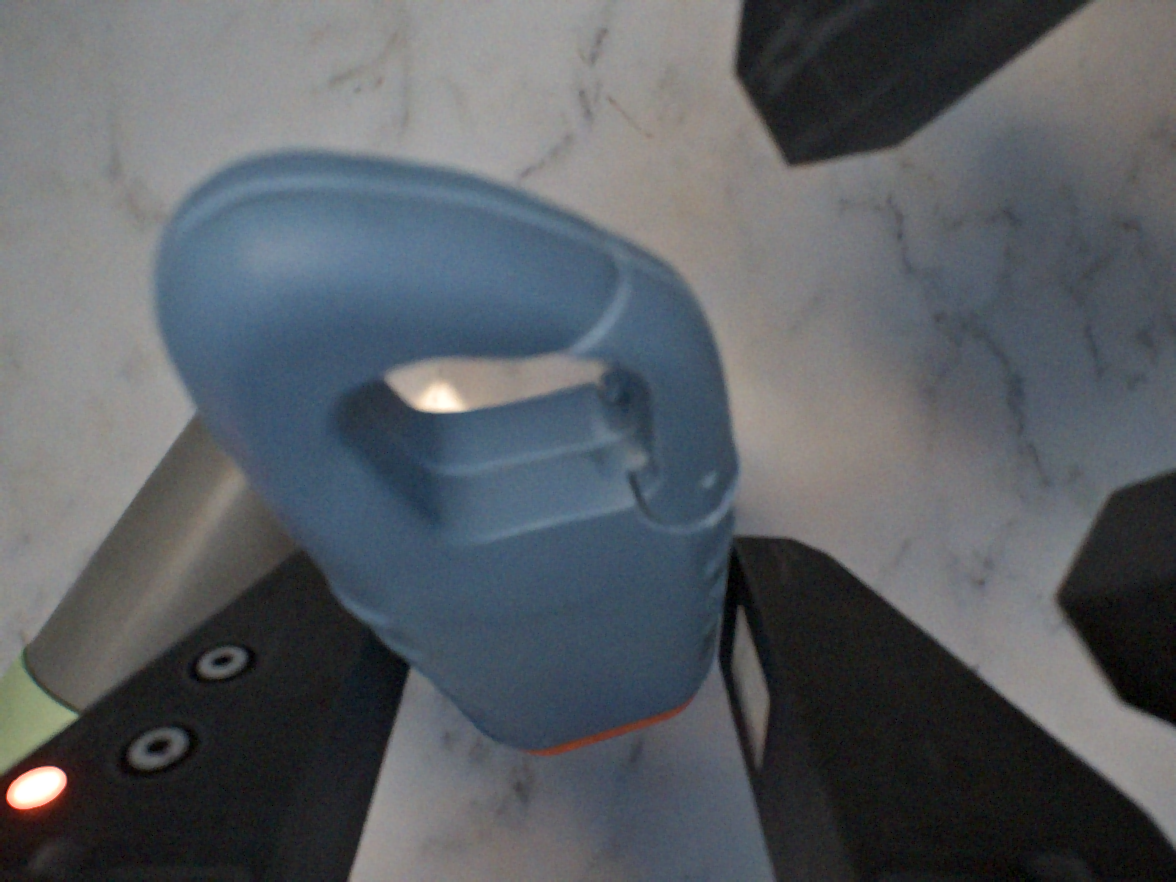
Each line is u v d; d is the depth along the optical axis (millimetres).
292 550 189
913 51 64
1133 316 216
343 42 222
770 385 216
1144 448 214
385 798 212
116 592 174
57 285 219
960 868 80
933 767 93
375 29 222
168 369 218
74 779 88
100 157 221
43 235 220
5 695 174
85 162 221
